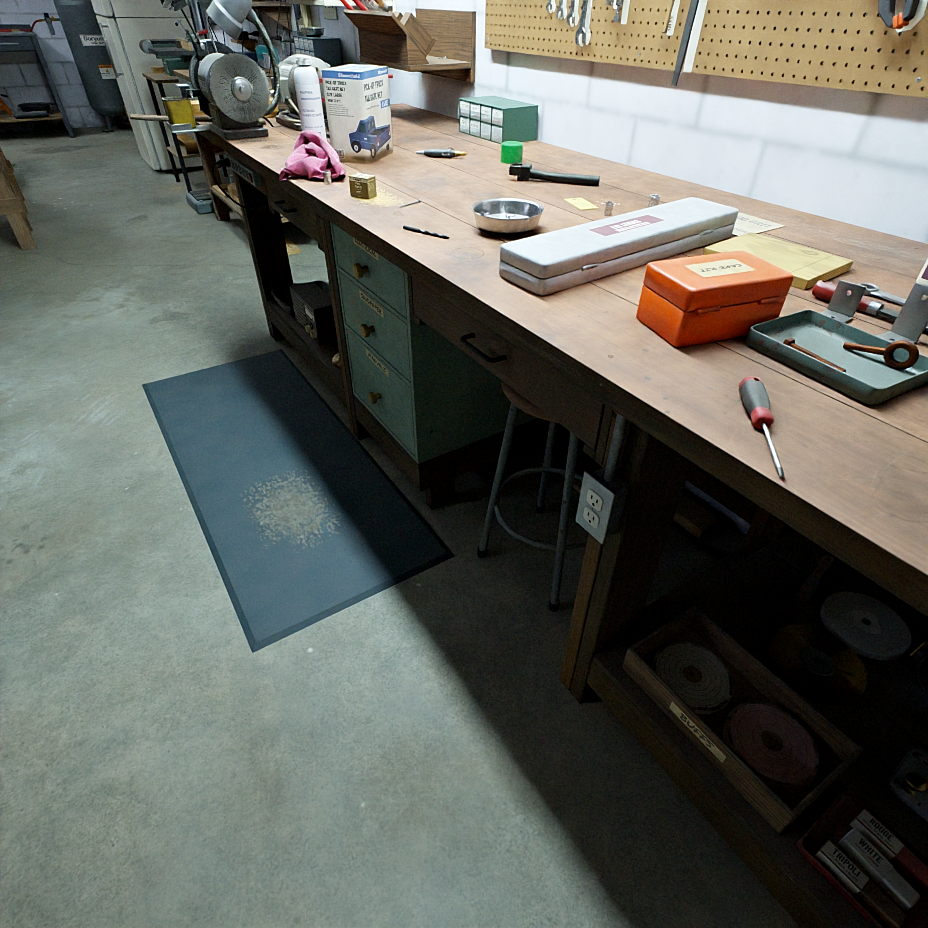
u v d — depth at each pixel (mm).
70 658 1440
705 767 1047
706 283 773
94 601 1573
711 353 800
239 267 3478
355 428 2126
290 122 2057
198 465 2011
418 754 1262
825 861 923
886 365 767
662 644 1233
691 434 660
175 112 1971
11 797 1196
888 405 700
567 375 813
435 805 1184
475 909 1052
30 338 2747
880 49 1121
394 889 1075
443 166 1650
